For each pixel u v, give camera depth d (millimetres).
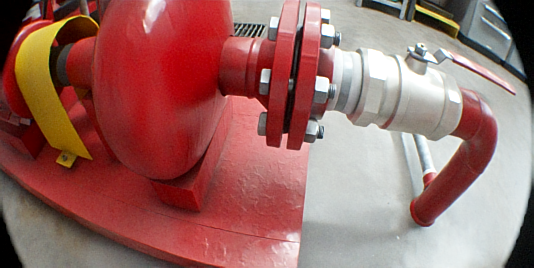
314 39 204
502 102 918
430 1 1611
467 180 328
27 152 398
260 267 328
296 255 342
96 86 171
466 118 243
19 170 386
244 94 293
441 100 236
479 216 457
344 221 475
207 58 244
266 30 1080
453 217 466
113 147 207
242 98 577
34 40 248
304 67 206
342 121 675
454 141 650
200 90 251
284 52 206
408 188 529
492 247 384
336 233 458
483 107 238
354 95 259
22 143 369
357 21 1296
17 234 345
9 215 371
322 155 590
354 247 436
